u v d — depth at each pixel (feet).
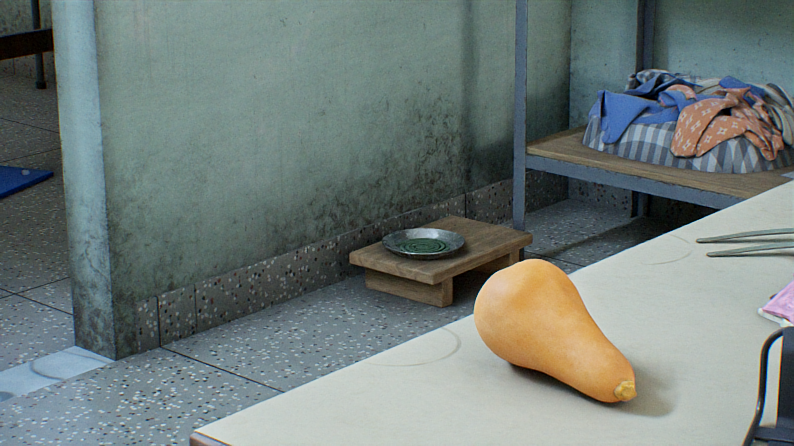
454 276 11.460
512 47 12.371
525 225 12.576
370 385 3.301
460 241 11.173
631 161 11.008
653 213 12.719
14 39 16.182
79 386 9.652
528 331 3.246
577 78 12.949
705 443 3.026
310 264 11.120
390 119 11.492
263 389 9.583
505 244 11.238
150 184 9.966
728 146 10.693
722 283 3.864
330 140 11.075
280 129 10.702
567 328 3.218
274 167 10.726
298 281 11.064
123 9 9.557
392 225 11.680
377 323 10.596
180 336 10.351
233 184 10.481
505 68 12.359
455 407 3.193
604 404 3.200
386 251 11.110
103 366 9.943
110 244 9.818
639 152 11.029
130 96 9.719
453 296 11.070
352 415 3.161
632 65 12.575
